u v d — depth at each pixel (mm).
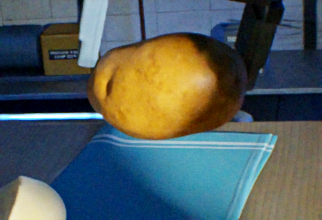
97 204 840
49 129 1057
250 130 985
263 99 3539
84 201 850
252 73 534
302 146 926
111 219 807
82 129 1045
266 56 528
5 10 3802
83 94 3260
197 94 497
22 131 1060
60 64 3418
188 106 502
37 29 3447
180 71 496
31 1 3757
